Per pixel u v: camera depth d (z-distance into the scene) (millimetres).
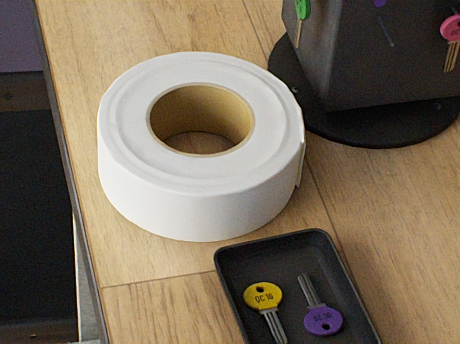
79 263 1416
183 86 944
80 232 916
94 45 1050
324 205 937
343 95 958
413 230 925
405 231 924
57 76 1020
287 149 902
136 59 1041
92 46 1049
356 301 856
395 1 897
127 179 883
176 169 881
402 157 978
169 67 957
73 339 1754
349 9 892
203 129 981
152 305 862
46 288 1772
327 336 848
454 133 1001
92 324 1509
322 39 937
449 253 911
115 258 889
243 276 881
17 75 1374
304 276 878
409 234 922
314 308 857
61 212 1874
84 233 903
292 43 1021
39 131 1991
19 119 2008
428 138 993
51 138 1982
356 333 850
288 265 890
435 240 919
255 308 856
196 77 951
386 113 999
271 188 891
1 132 1985
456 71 969
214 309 862
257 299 860
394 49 934
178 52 969
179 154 892
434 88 977
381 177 961
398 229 925
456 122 1010
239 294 869
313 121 991
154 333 845
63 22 1069
